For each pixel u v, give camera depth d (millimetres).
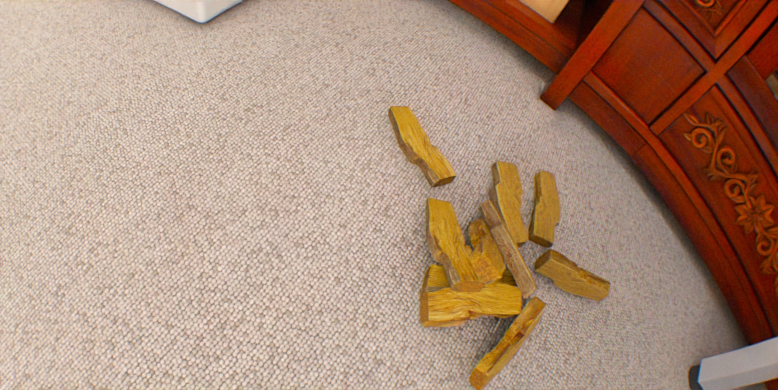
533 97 450
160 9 470
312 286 324
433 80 438
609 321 321
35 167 357
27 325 293
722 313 330
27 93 400
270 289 321
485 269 264
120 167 361
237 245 335
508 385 294
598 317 323
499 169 369
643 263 354
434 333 312
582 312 325
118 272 319
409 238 347
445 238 313
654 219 386
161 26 453
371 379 295
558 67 417
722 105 219
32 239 326
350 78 426
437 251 305
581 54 352
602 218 376
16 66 421
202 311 310
